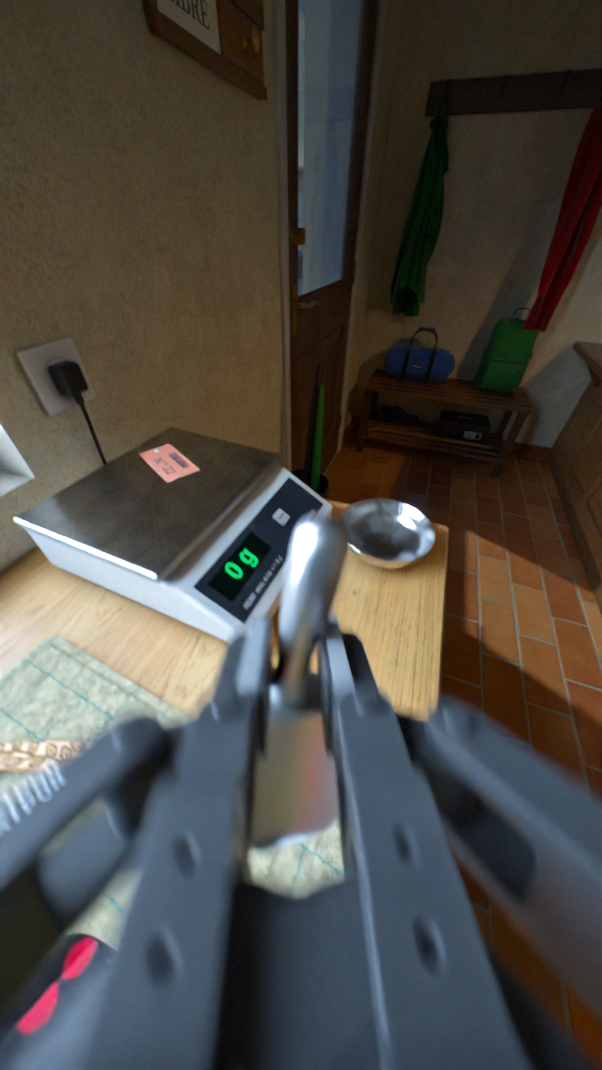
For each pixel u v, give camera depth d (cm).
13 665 37.1
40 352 44.1
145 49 49.1
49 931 5.2
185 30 51.2
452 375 231.0
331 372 181.9
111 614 42.2
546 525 190.5
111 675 36.1
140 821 6.6
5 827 5.0
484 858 6.3
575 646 135.1
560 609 148.2
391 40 143.4
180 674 36.8
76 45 41.3
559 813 5.3
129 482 45.3
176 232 62.0
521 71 148.1
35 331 44.1
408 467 233.9
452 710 7.1
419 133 168.4
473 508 200.6
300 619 9.5
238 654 9.9
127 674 36.7
